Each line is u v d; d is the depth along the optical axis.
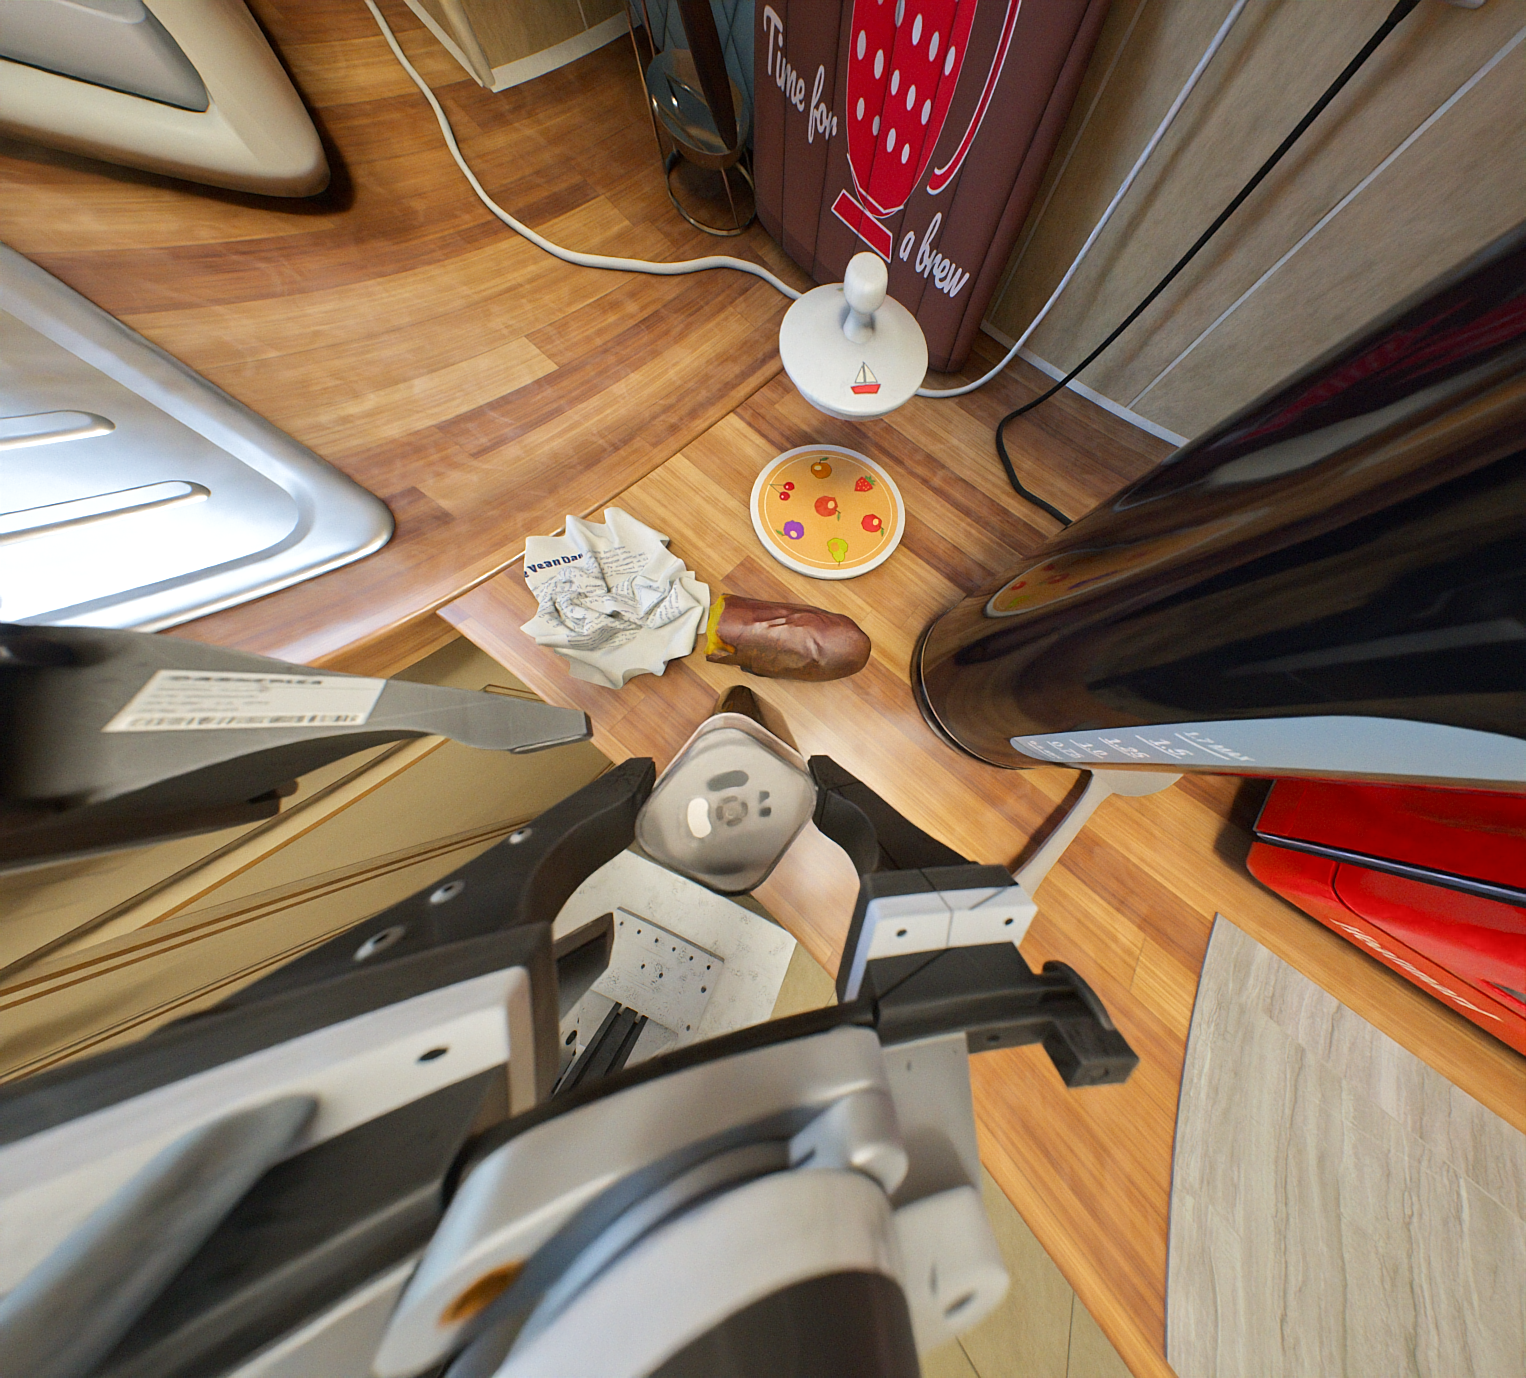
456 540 0.301
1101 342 0.399
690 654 0.294
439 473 0.316
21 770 0.080
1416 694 0.096
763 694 0.291
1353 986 0.280
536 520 0.314
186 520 0.287
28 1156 0.050
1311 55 0.300
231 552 0.284
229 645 0.267
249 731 0.088
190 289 0.332
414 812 0.473
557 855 0.090
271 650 0.268
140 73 0.323
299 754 0.096
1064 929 0.266
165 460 0.296
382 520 0.296
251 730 0.088
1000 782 0.291
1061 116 0.309
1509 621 0.084
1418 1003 0.282
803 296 0.228
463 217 0.388
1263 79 0.308
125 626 0.263
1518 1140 0.268
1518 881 0.223
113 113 0.325
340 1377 0.050
